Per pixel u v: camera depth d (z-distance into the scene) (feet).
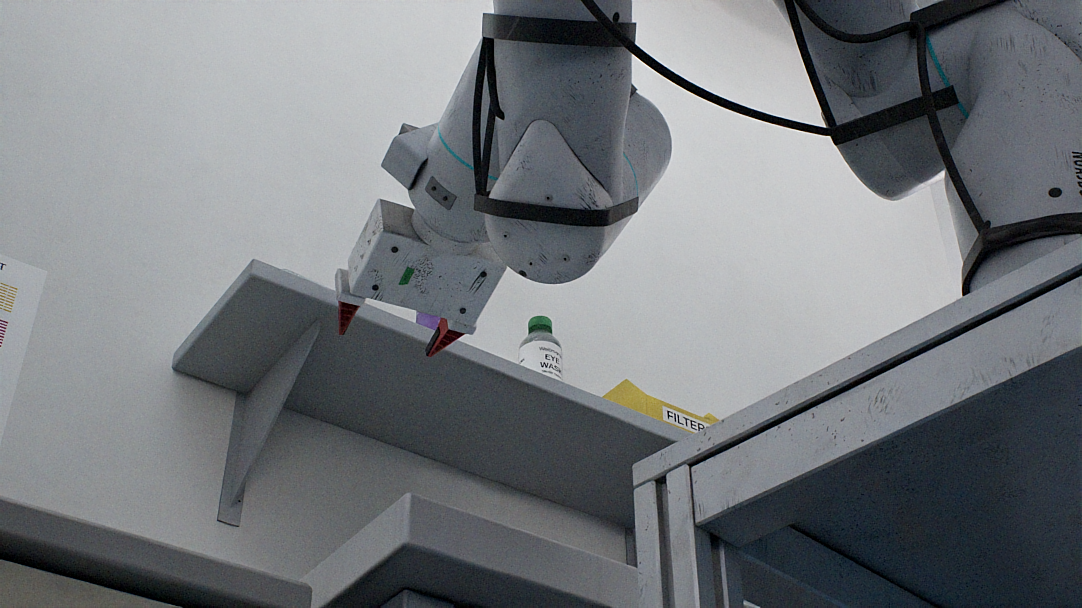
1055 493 2.541
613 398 6.172
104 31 6.126
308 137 6.542
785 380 7.802
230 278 5.835
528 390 5.551
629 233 7.643
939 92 3.251
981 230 2.879
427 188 3.993
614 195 3.495
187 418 5.359
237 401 5.521
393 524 2.936
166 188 5.879
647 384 7.078
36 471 4.882
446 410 5.664
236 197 6.085
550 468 6.029
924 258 9.477
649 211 7.861
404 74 7.199
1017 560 2.750
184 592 2.772
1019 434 2.381
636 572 3.209
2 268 5.211
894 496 2.548
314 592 3.157
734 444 2.403
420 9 7.563
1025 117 2.977
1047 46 3.073
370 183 6.631
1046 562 2.757
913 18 3.316
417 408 5.651
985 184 2.964
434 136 3.988
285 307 5.114
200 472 5.271
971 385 2.079
